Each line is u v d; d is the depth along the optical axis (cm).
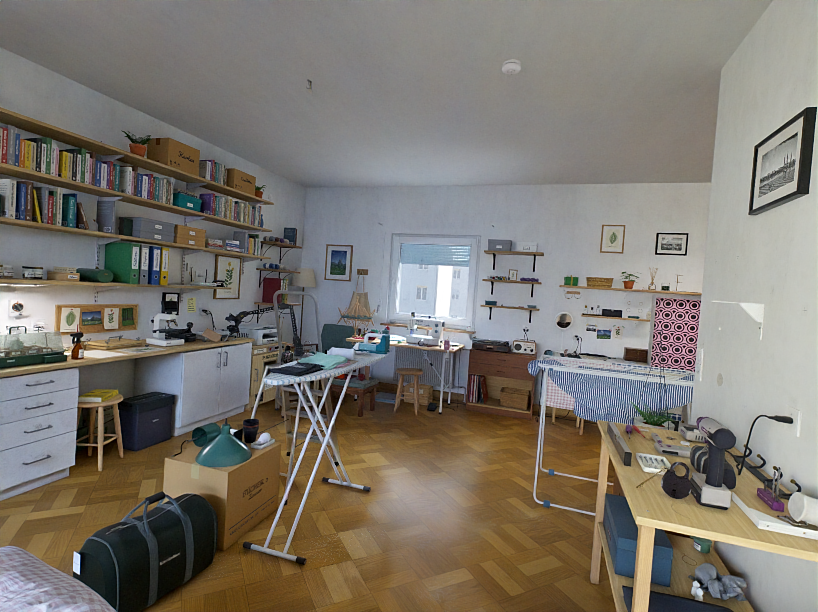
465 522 256.3
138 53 269.0
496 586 201.8
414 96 302.9
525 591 199.7
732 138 219.8
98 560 160.8
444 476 318.4
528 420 478.5
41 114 296.8
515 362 480.6
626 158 402.0
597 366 296.5
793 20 168.6
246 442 252.1
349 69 271.2
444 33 226.8
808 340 143.1
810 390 140.0
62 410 270.5
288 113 348.8
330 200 603.2
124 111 352.8
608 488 316.7
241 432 252.9
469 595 194.5
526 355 478.0
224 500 213.5
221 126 389.3
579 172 455.6
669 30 212.0
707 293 238.0
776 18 182.7
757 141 191.6
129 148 359.2
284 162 493.2
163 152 365.9
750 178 195.7
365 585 196.5
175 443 346.4
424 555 221.7
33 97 291.6
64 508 242.6
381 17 216.9
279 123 372.2
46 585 86.3
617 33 217.1
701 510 124.4
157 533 177.5
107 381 355.9
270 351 471.8
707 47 223.6
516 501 287.0
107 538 166.5
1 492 246.0
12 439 245.0
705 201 461.4
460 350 526.7
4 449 241.7
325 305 607.0
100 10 226.9
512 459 360.6
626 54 234.8
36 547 207.5
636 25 209.9
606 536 193.2
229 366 409.7
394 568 209.8
